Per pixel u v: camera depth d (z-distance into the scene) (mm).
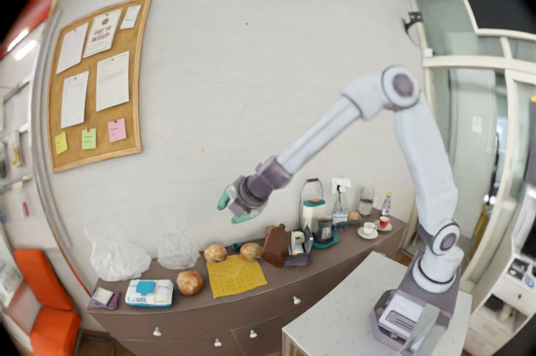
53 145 319
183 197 661
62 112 308
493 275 455
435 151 209
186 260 677
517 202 463
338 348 332
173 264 642
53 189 358
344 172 972
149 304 403
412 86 183
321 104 793
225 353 608
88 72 327
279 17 580
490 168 1205
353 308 458
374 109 220
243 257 680
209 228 744
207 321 496
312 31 658
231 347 604
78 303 465
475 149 1401
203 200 700
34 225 278
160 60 469
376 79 205
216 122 636
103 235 530
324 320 432
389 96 202
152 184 593
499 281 335
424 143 212
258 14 544
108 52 344
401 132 226
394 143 1119
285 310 642
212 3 453
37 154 262
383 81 198
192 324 474
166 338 446
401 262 1518
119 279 465
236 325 559
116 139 471
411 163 237
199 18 463
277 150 772
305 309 703
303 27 636
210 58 546
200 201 696
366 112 225
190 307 454
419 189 249
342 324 408
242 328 579
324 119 235
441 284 241
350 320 416
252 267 665
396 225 889
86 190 458
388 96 203
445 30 1107
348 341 347
